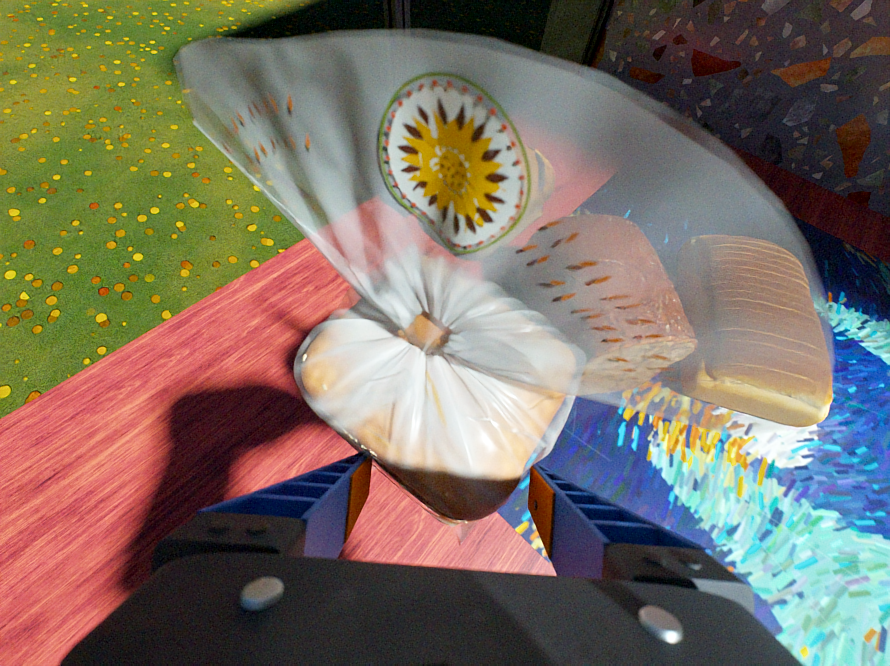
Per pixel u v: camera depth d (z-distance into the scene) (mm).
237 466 344
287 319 432
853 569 338
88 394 368
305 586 56
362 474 136
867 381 449
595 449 377
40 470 329
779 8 573
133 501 322
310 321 433
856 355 469
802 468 384
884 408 431
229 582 56
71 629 276
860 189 637
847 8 530
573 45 995
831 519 360
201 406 370
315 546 92
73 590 288
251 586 54
